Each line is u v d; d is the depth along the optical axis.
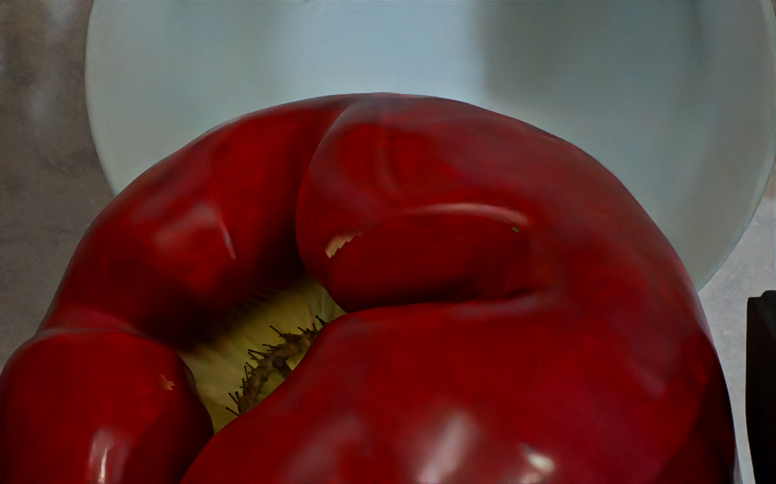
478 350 0.105
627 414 0.107
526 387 0.104
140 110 0.202
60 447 0.115
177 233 0.122
